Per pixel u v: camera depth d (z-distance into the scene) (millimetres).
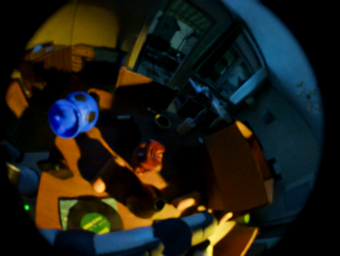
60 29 499
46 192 119
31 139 462
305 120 862
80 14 565
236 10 568
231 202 219
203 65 1646
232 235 283
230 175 267
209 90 2316
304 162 763
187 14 1516
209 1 644
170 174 381
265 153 1971
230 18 840
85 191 198
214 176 370
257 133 2358
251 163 239
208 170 409
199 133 676
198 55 1652
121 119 407
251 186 205
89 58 1150
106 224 165
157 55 4075
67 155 221
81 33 900
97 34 1045
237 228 330
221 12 785
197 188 396
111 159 259
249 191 202
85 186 207
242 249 143
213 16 897
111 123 382
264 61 1312
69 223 109
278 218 753
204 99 2570
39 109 640
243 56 1559
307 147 758
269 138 1940
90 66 1291
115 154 320
